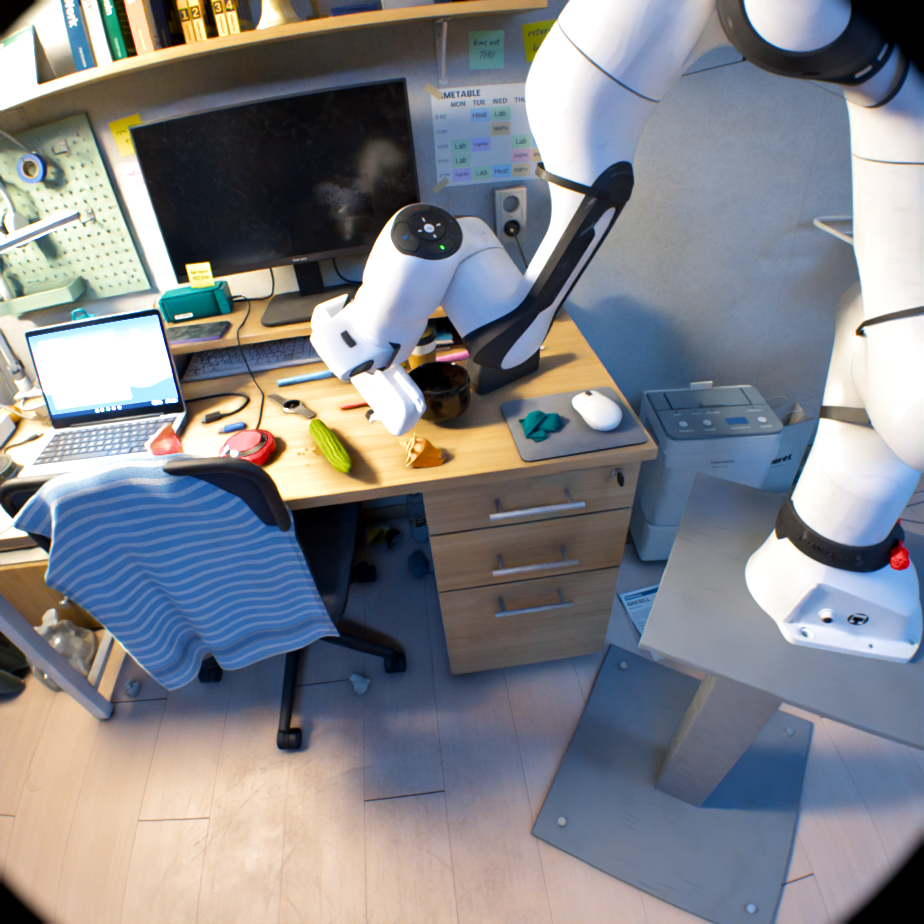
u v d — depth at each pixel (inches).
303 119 37.63
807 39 10.59
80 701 49.47
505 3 31.84
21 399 47.91
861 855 36.30
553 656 52.05
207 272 42.86
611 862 39.28
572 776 44.88
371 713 51.57
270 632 36.71
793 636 23.33
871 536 20.21
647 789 43.26
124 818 44.66
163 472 27.14
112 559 29.71
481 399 40.67
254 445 36.66
